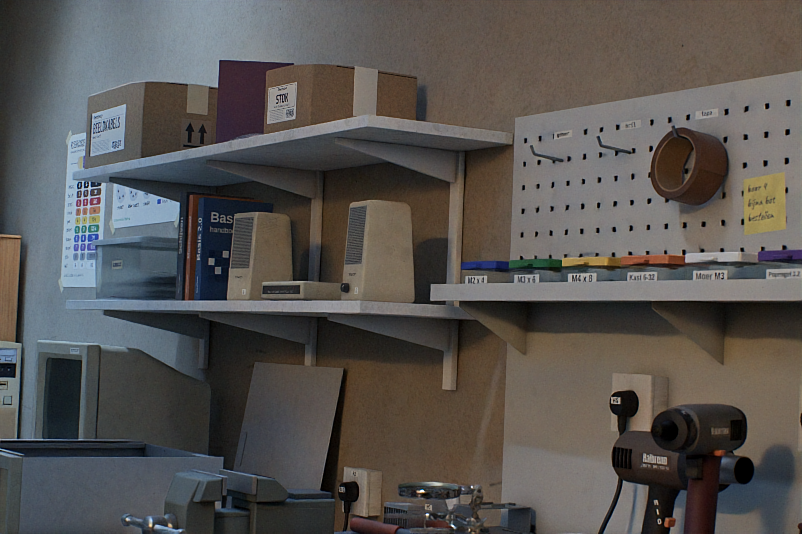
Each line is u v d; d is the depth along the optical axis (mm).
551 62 2516
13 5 4859
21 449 2981
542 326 2458
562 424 2401
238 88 3154
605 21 2407
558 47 2503
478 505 1915
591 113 2386
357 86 2708
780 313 2032
